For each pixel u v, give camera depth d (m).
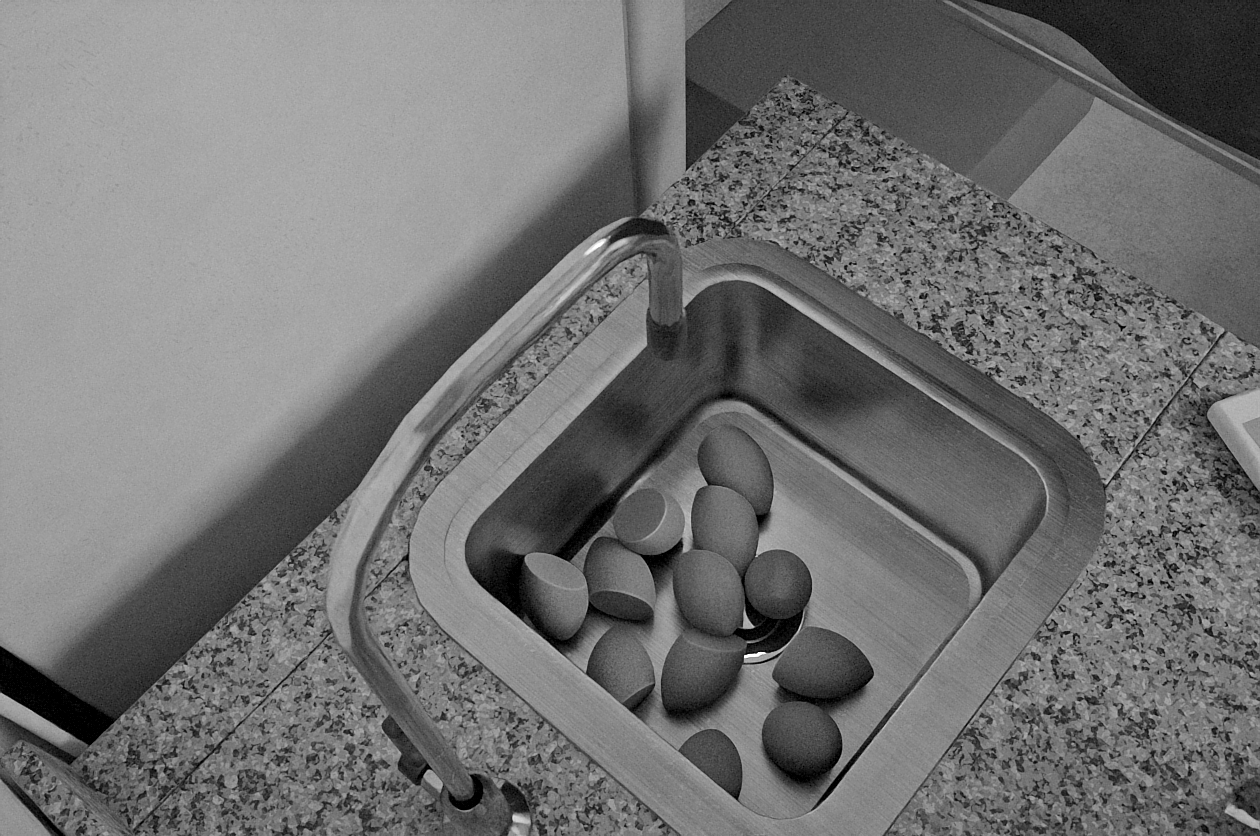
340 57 0.593
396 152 0.668
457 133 0.701
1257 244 1.475
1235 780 0.583
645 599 0.739
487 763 0.603
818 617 0.764
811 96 0.785
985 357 0.693
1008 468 0.680
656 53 0.820
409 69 0.637
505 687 0.620
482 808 0.529
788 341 0.744
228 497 0.734
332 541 0.660
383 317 0.751
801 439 0.817
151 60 0.509
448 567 0.649
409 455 0.310
